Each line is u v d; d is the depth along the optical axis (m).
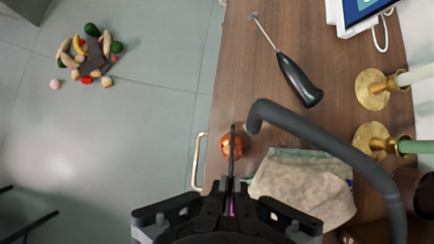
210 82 1.119
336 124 0.366
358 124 0.370
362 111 0.385
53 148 0.734
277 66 0.408
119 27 1.166
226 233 0.064
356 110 0.384
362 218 0.276
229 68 0.391
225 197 0.140
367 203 0.292
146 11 1.251
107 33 1.088
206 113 1.034
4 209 0.471
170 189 0.802
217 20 1.307
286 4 0.480
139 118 0.948
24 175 0.602
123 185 0.754
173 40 1.197
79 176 0.709
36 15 1.003
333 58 0.433
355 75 0.421
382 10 0.355
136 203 0.724
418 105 0.393
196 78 1.116
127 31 1.166
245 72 0.392
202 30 1.259
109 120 0.903
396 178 0.296
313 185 0.262
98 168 0.762
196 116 1.016
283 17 0.462
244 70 0.394
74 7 1.159
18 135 0.693
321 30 0.462
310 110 0.374
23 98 0.801
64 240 0.509
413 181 0.258
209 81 1.121
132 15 1.221
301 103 0.379
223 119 0.344
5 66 0.843
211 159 0.306
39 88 0.863
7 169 0.579
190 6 1.322
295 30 0.452
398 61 0.452
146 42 1.158
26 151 0.669
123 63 1.071
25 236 0.372
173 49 1.171
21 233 0.359
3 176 0.552
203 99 1.067
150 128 0.936
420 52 0.424
